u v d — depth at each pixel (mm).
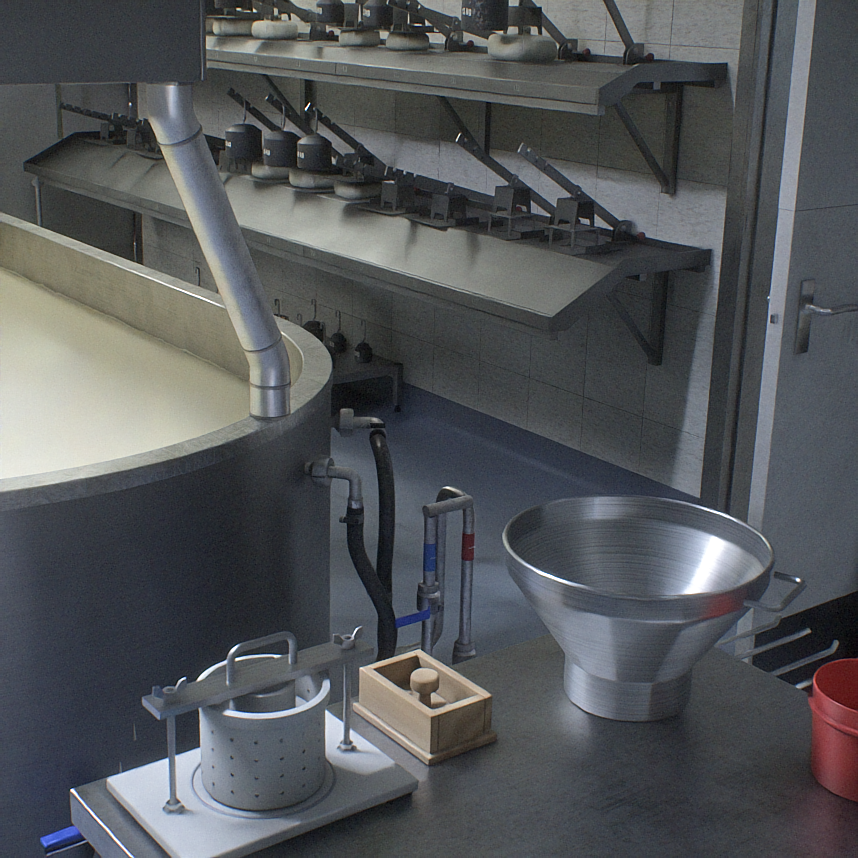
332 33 5724
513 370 5178
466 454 5259
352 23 5253
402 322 5702
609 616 1467
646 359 4613
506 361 5203
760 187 4178
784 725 1584
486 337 5276
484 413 5359
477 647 3717
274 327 2590
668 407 4567
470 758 1499
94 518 2341
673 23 4291
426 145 5387
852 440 3202
